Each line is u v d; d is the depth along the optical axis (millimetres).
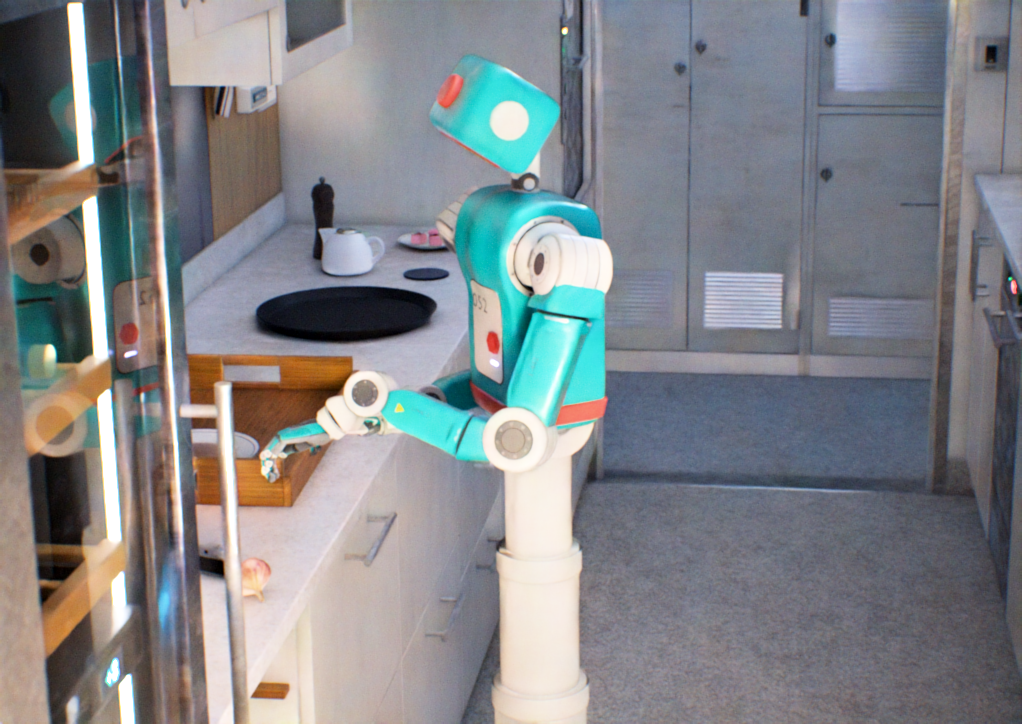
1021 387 4282
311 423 2501
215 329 3843
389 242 4580
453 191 4732
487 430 2425
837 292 6620
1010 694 4322
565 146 4730
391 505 3231
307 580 2595
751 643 4602
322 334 3738
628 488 5648
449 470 3783
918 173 6472
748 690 4360
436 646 3690
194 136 4084
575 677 2718
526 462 2414
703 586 4938
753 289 6653
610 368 6812
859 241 6562
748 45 6438
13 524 1390
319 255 4406
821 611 4776
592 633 4670
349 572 2930
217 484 2866
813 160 6513
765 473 5756
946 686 4365
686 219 6626
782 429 6153
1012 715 4224
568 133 5034
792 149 6510
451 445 2448
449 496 3791
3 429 1368
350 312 3937
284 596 2543
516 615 2672
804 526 5333
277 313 3938
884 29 6358
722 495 5580
